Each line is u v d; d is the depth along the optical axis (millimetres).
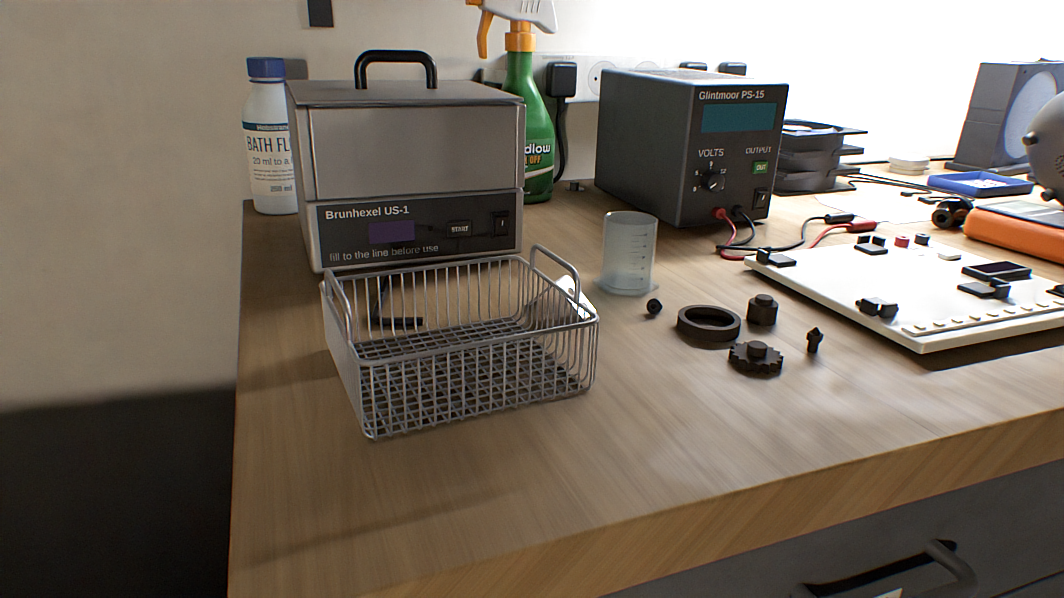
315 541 266
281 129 656
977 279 532
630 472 312
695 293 520
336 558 258
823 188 841
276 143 658
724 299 511
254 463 311
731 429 347
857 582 388
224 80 696
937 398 383
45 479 774
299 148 483
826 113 1001
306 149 484
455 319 464
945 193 859
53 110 653
